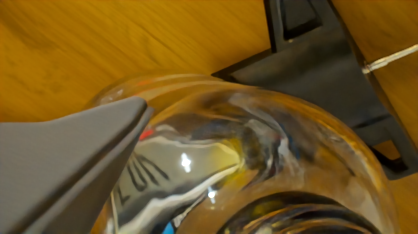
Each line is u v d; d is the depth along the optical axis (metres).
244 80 0.218
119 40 0.222
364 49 0.220
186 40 0.221
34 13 0.218
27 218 0.058
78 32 0.221
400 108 0.230
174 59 0.224
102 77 0.229
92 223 0.094
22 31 0.221
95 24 0.219
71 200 0.066
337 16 0.209
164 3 0.215
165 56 0.224
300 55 0.213
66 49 0.224
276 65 0.215
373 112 0.219
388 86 0.226
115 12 0.217
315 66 0.212
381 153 0.237
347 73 0.212
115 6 0.216
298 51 0.213
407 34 0.217
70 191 0.068
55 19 0.219
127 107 0.098
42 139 0.074
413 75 0.224
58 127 0.079
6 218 0.056
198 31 0.219
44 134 0.075
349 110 0.218
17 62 0.227
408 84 0.226
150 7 0.215
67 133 0.079
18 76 0.230
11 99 0.234
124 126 0.090
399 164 0.237
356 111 0.219
